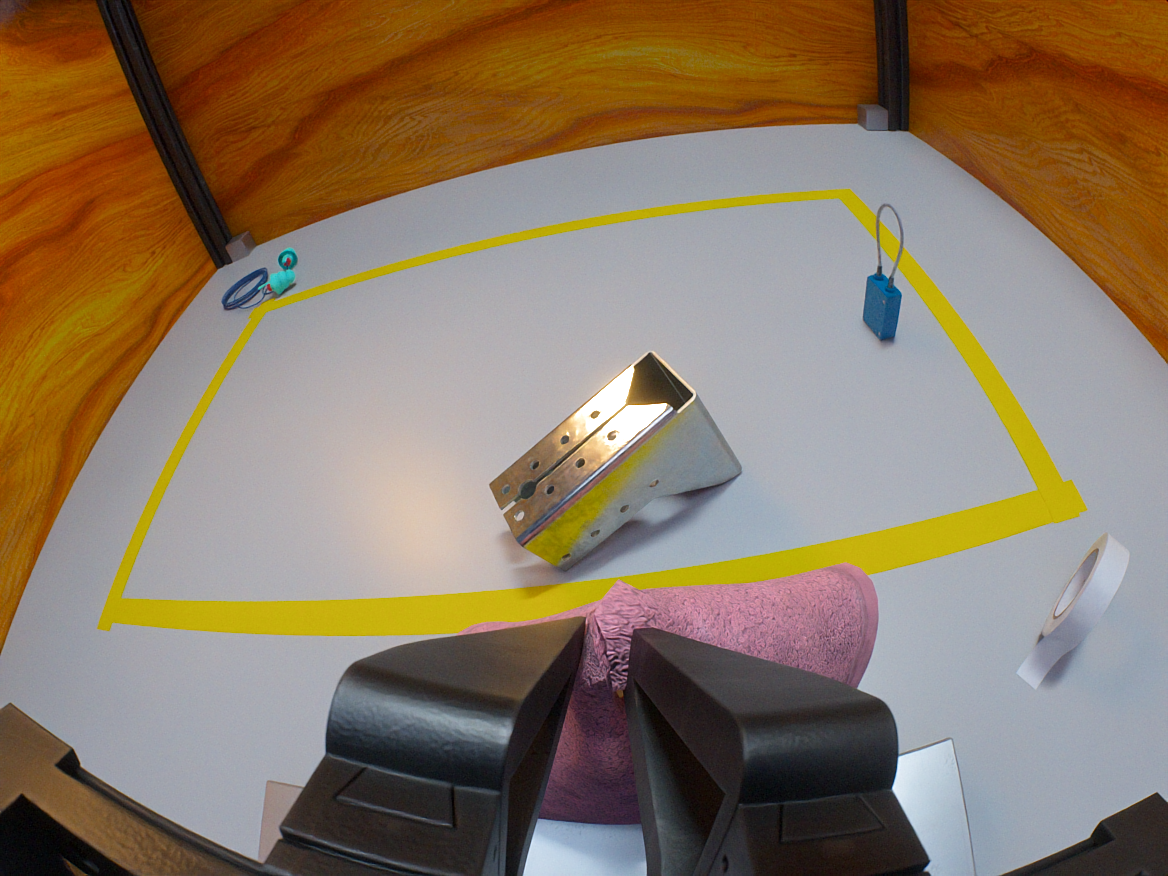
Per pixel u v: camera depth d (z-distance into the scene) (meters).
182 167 0.683
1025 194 0.449
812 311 0.411
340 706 0.050
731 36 0.630
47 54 0.369
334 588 0.325
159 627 0.325
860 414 0.333
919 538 0.265
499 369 0.437
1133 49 0.200
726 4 0.593
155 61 0.562
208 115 0.660
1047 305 0.362
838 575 0.157
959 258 0.428
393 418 0.425
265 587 0.335
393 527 0.350
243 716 0.269
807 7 0.581
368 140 0.741
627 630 0.111
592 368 0.415
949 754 0.176
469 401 0.418
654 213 0.571
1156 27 0.164
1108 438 0.262
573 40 0.645
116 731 0.264
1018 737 0.176
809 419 0.340
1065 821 0.136
